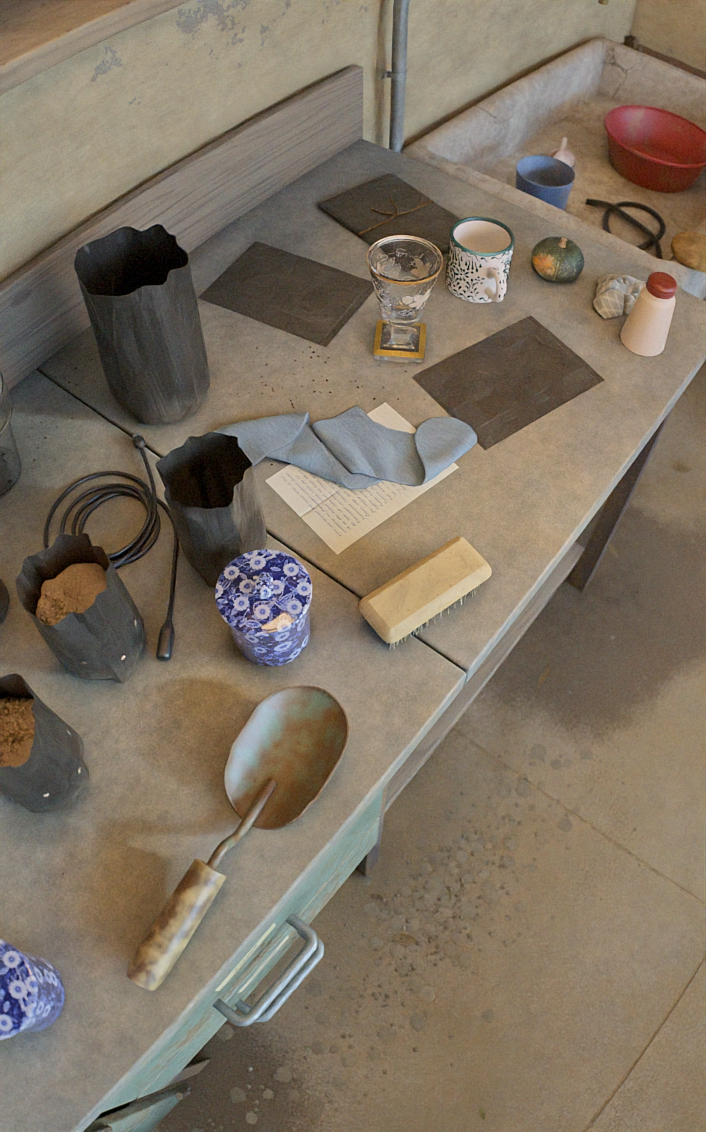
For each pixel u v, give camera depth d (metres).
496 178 1.593
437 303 1.059
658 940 1.395
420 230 1.124
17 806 0.729
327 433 0.935
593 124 1.733
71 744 0.703
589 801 1.532
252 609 0.734
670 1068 1.270
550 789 1.545
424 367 1.001
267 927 0.715
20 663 0.801
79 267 0.816
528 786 1.546
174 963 0.646
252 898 0.695
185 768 0.753
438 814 1.521
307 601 0.741
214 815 0.731
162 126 0.952
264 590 0.731
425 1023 1.327
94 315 0.822
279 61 1.037
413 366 1.001
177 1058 0.809
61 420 0.957
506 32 1.443
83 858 0.707
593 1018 1.326
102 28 0.538
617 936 1.402
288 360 1.004
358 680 0.799
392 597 0.794
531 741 1.593
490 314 1.051
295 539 0.877
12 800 0.731
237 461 0.795
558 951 1.391
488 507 0.899
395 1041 1.312
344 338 1.024
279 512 0.893
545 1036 1.313
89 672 0.760
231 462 0.801
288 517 0.890
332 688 0.795
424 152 1.379
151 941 0.640
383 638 0.783
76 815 0.727
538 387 0.985
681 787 1.543
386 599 0.793
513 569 0.861
